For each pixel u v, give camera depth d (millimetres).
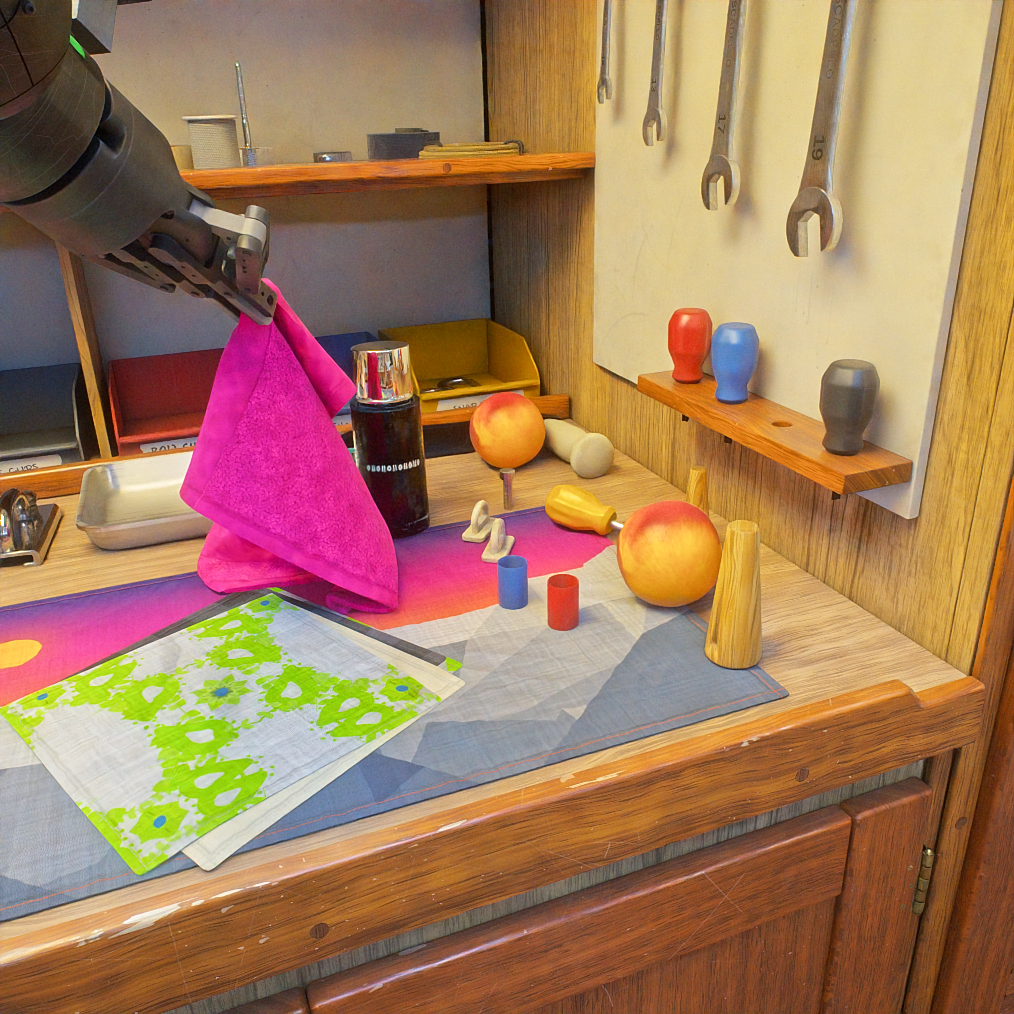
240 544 679
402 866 423
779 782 501
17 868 431
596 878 504
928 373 537
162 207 445
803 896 553
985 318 506
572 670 570
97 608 658
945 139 499
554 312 1034
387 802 465
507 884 452
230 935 400
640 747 503
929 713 528
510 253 1124
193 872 428
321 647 594
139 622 638
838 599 645
